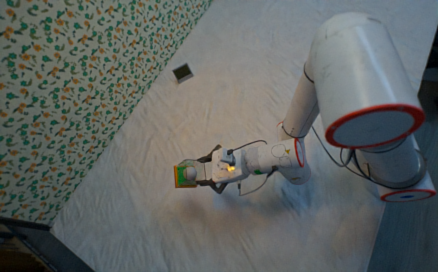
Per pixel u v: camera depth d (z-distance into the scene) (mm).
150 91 1240
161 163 1024
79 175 1064
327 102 335
